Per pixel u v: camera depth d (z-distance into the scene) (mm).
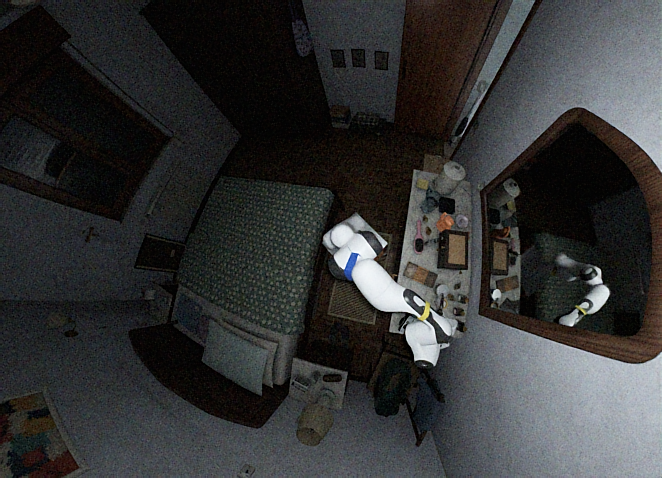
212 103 1491
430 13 884
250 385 694
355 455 519
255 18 683
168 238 1308
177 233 1438
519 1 637
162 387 378
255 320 959
